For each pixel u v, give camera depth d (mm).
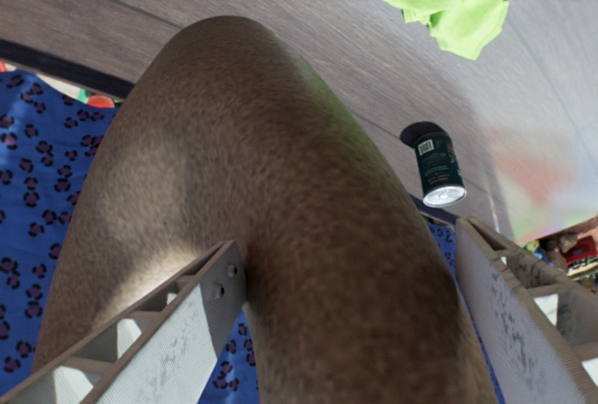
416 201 749
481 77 409
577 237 3868
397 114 484
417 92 442
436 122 499
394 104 465
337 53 384
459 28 313
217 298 62
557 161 593
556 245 3788
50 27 311
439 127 510
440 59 387
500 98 443
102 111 441
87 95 596
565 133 508
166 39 353
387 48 375
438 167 491
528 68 386
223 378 395
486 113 475
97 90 414
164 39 353
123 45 353
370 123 504
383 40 365
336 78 421
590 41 328
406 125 507
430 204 530
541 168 619
